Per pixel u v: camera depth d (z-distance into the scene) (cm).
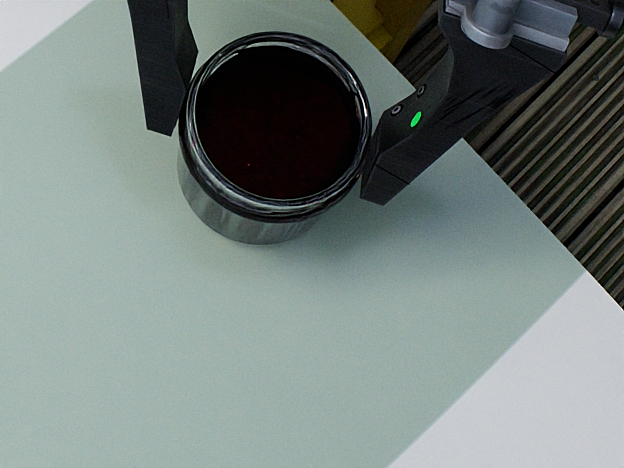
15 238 47.3
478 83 40.1
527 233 47.8
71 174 48.3
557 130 126.2
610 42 129.9
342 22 50.7
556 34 38.8
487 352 46.1
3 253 47.1
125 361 45.8
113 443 44.7
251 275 47.0
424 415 45.2
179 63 42.6
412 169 42.4
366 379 45.7
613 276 120.6
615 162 124.8
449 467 44.6
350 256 47.3
